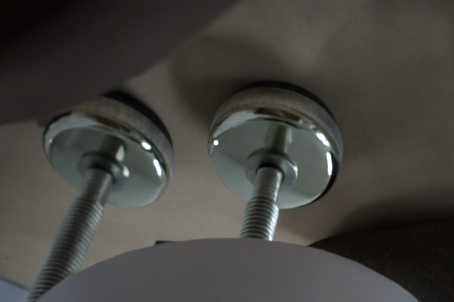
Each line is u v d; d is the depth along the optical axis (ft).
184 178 0.634
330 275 0.228
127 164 0.543
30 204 0.726
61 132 0.520
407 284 0.538
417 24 0.431
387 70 0.471
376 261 0.571
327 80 0.489
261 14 0.443
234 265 0.219
